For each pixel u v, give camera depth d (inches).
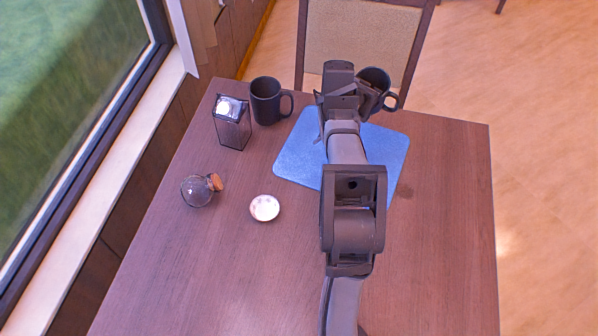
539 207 72.07
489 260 35.71
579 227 69.79
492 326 32.50
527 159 78.13
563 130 82.33
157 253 36.09
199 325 32.57
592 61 94.50
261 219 38.02
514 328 60.25
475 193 39.66
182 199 39.26
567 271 65.28
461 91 88.61
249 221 37.92
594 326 60.32
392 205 38.90
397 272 35.11
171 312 33.15
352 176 21.15
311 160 41.75
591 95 88.09
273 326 32.54
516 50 96.58
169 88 57.87
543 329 60.14
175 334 32.17
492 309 33.28
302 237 36.99
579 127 82.81
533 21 103.16
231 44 79.11
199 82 66.90
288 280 34.71
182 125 63.54
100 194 47.82
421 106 86.02
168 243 36.64
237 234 37.16
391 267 35.37
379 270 35.21
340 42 54.66
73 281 43.32
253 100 41.24
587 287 63.75
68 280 41.87
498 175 76.00
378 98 36.32
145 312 33.14
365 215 21.48
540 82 90.34
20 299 40.71
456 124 44.73
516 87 89.39
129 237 53.55
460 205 38.89
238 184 40.24
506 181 75.23
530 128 82.61
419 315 33.03
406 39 52.10
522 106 86.12
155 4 55.90
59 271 42.42
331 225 20.98
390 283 34.55
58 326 41.86
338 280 22.86
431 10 48.86
